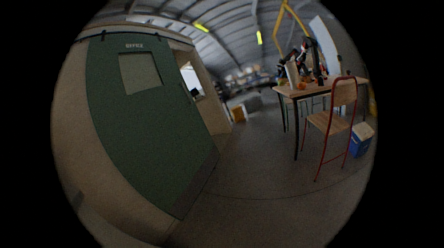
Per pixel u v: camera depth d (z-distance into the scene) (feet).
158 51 2.523
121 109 1.505
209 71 29.284
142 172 1.679
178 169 2.611
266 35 13.077
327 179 0.999
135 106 1.848
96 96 0.877
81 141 0.528
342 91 0.440
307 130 3.154
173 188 2.248
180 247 0.993
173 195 2.156
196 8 4.304
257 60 25.805
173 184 2.298
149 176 1.798
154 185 1.819
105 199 0.633
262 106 9.443
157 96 2.476
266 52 21.061
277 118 5.697
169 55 3.017
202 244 1.118
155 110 2.370
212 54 19.915
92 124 0.860
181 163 2.769
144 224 1.100
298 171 2.005
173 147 2.671
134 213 1.084
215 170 4.040
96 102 0.894
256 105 9.359
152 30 2.235
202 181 3.315
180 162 2.747
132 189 1.381
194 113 3.823
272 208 1.532
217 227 1.606
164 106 2.660
